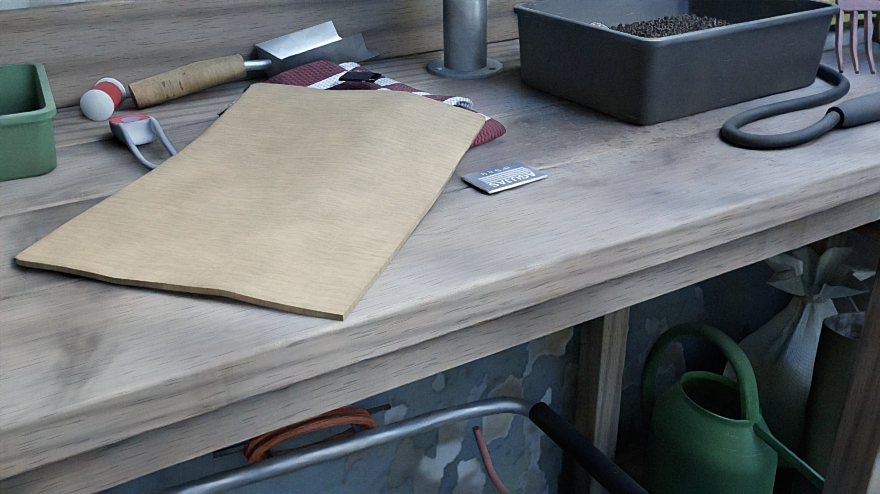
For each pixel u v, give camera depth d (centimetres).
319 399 48.3
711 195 57.8
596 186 59.5
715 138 68.2
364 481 120.9
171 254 49.4
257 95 71.0
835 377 114.6
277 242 50.1
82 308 45.3
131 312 44.9
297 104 68.9
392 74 87.3
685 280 61.3
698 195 57.9
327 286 46.1
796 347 133.9
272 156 62.7
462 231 53.2
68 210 57.1
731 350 119.0
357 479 120.1
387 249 50.1
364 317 44.2
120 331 43.2
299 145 63.2
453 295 46.6
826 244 145.3
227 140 65.0
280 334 42.7
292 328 43.2
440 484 129.3
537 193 58.6
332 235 51.3
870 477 88.7
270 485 112.4
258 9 83.5
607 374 127.9
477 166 63.4
